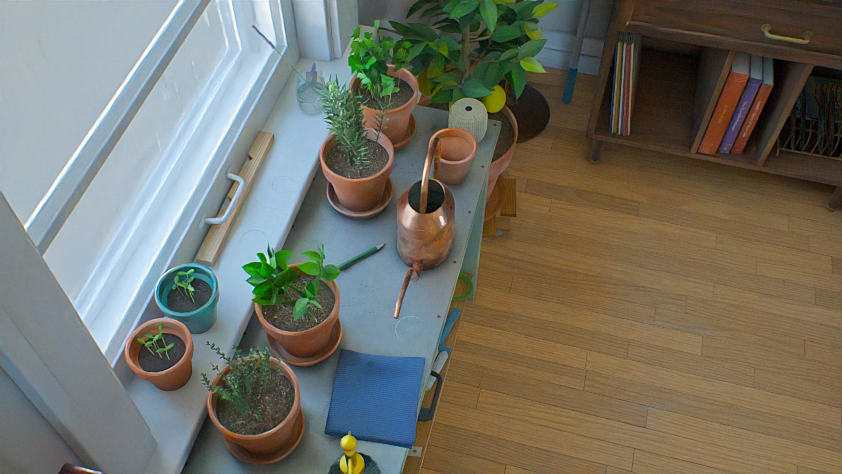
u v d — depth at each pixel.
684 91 2.391
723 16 1.873
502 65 1.737
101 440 1.009
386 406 1.296
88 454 0.989
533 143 2.479
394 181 1.576
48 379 0.865
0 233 0.752
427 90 1.876
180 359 1.211
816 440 1.929
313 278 1.323
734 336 2.092
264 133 1.543
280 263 1.241
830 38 1.847
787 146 2.266
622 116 2.238
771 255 2.242
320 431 1.276
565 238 2.270
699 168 2.426
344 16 1.645
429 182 1.449
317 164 1.536
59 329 0.880
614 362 2.045
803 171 2.213
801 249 2.255
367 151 1.487
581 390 2.001
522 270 2.206
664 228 2.294
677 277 2.197
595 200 2.351
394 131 1.583
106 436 1.036
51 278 0.846
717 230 2.291
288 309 1.289
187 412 1.228
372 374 1.326
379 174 1.424
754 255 2.242
